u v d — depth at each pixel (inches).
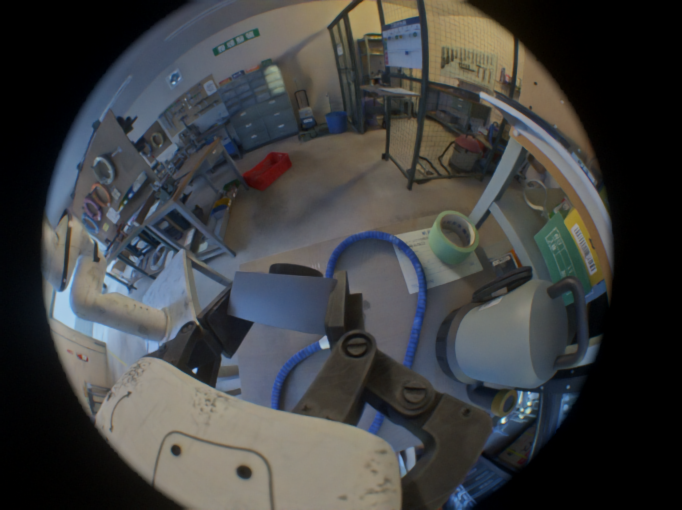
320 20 35.12
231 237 65.04
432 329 9.23
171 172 44.13
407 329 9.67
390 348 9.35
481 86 38.34
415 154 45.75
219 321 2.82
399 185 61.81
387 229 13.60
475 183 56.38
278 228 61.60
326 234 56.01
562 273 3.82
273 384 8.97
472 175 53.71
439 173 60.71
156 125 62.83
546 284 2.52
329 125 93.44
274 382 9.03
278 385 8.86
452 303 9.63
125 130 20.73
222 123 79.68
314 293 2.80
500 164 7.39
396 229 13.43
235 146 97.40
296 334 10.99
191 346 2.04
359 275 12.20
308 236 57.01
